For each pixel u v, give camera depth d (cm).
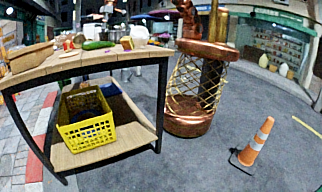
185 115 105.8
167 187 69.5
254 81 288.8
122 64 50.5
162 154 94.8
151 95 182.7
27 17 279.0
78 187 59.4
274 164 73.8
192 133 107.0
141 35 60.8
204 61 109.1
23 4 169.7
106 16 54.6
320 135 83.6
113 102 122.7
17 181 36.9
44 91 175.3
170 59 422.2
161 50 55.8
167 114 110.1
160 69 64.0
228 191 62.9
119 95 136.3
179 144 104.9
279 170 66.4
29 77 28.2
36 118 109.8
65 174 64.2
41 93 167.4
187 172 80.2
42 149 75.9
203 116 107.5
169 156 93.2
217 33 83.4
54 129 78.1
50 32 735.3
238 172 75.7
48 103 142.1
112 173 75.0
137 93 186.0
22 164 53.0
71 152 64.0
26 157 61.3
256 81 291.6
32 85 31.1
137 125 95.4
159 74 65.9
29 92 166.8
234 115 145.7
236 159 85.2
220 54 75.6
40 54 35.4
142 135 86.4
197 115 110.4
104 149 71.6
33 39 374.2
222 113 149.3
